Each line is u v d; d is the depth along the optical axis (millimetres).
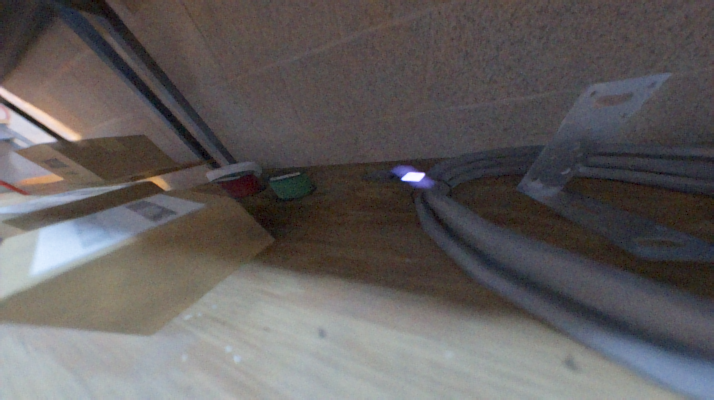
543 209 188
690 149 172
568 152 189
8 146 1548
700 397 61
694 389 62
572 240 145
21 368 114
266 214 280
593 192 204
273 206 307
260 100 499
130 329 111
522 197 217
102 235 119
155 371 101
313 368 92
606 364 78
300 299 131
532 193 218
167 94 488
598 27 261
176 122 595
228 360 101
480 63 323
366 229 202
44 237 131
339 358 94
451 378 81
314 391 84
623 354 72
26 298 79
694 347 70
